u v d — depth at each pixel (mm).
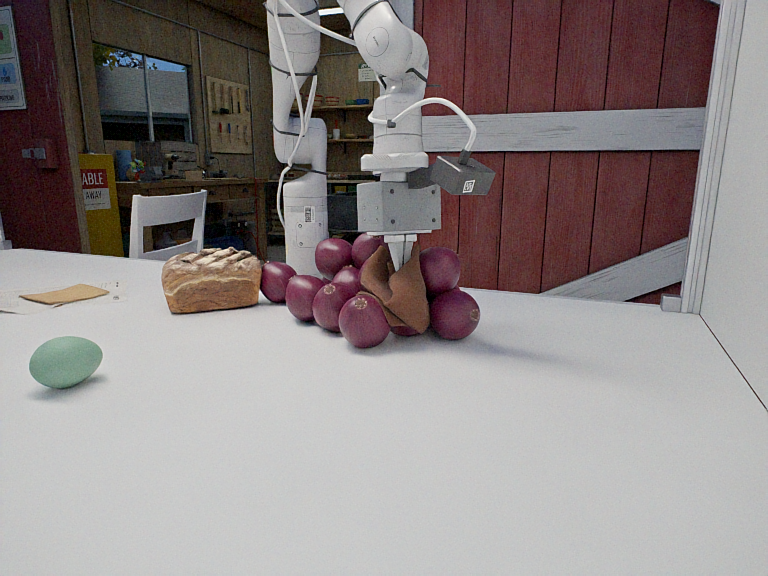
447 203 2169
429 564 335
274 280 933
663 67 1795
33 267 1301
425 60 734
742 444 481
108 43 4425
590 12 1837
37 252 1524
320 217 1073
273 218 6790
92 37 4280
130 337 774
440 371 649
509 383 614
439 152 2135
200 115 5543
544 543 354
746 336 639
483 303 971
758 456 461
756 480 425
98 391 590
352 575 326
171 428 507
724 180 818
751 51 734
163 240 4591
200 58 5446
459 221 2168
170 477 427
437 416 533
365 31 698
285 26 868
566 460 454
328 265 876
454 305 730
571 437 492
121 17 4524
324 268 882
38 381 572
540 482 422
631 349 729
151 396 577
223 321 855
